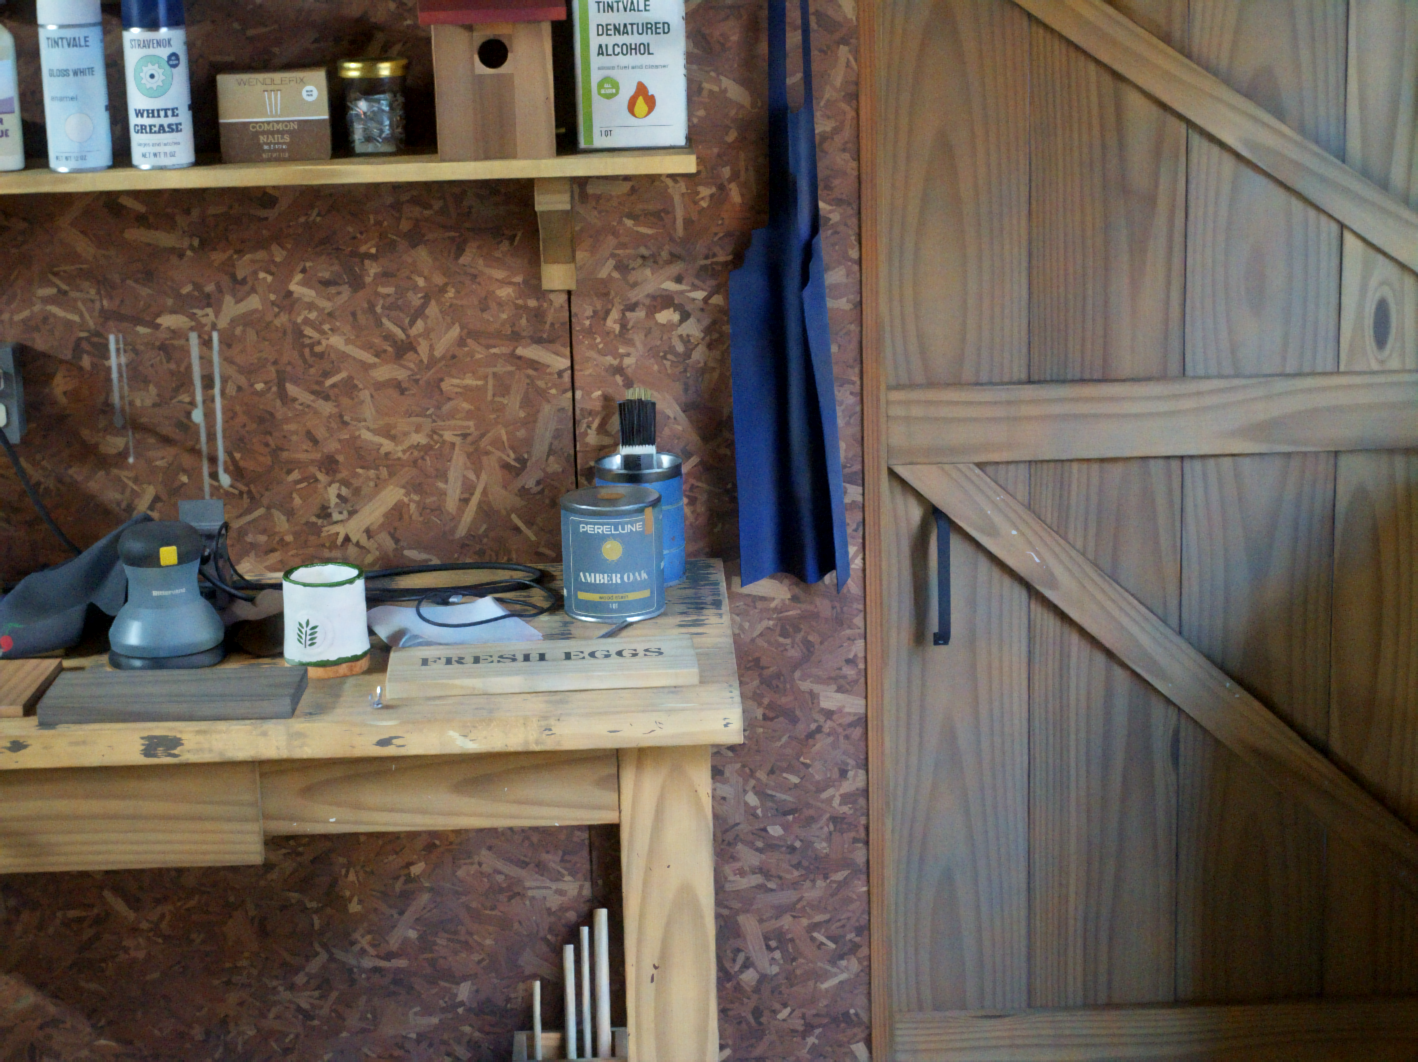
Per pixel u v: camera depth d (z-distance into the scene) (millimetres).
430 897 3333
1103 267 3291
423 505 3219
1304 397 3315
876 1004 3376
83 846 2737
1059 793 3446
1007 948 3493
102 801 2727
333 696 2772
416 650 2852
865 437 3209
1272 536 3375
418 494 3216
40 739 2689
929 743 3426
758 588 3253
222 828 2737
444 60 2957
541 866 3328
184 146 2990
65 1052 3369
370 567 3235
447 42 2953
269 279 3152
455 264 3153
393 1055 3381
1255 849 3470
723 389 3196
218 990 3355
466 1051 3382
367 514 3220
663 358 3185
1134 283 3297
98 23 2965
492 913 3340
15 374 3133
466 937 3347
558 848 3323
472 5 2930
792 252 3101
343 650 2822
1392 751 3444
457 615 3015
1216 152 3262
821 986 3373
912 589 3379
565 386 3190
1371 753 3444
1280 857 3473
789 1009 3379
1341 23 3230
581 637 2944
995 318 3302
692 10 3093
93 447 3193
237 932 3338
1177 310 3306
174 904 3327
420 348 3175
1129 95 3244
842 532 3186
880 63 3172
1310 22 3229
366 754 2701
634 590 2986
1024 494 3354
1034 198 3270
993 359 3314
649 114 3022
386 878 3326
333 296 3159
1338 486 3362
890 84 3234
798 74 3113
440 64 2958
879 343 3185
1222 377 3312
